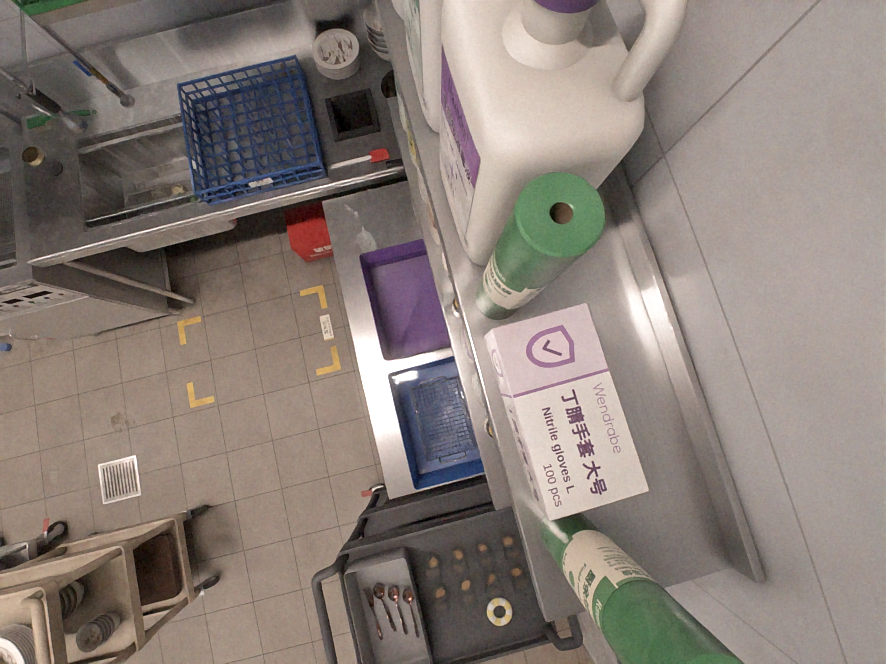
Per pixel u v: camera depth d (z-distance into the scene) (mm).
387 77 1356
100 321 1885
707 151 327
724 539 416
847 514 281
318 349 2163
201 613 1962
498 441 437
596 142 243
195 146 1339
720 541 418
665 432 436
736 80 284
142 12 1204
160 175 1609
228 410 2117
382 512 1516
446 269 747
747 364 343
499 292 339
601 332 454
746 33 267
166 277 2016
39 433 2105
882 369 236
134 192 1601
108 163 1536
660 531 420
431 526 1218
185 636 1946
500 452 436
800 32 233
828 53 222
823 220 249
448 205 479
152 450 2087
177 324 2191
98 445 2093
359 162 1374
